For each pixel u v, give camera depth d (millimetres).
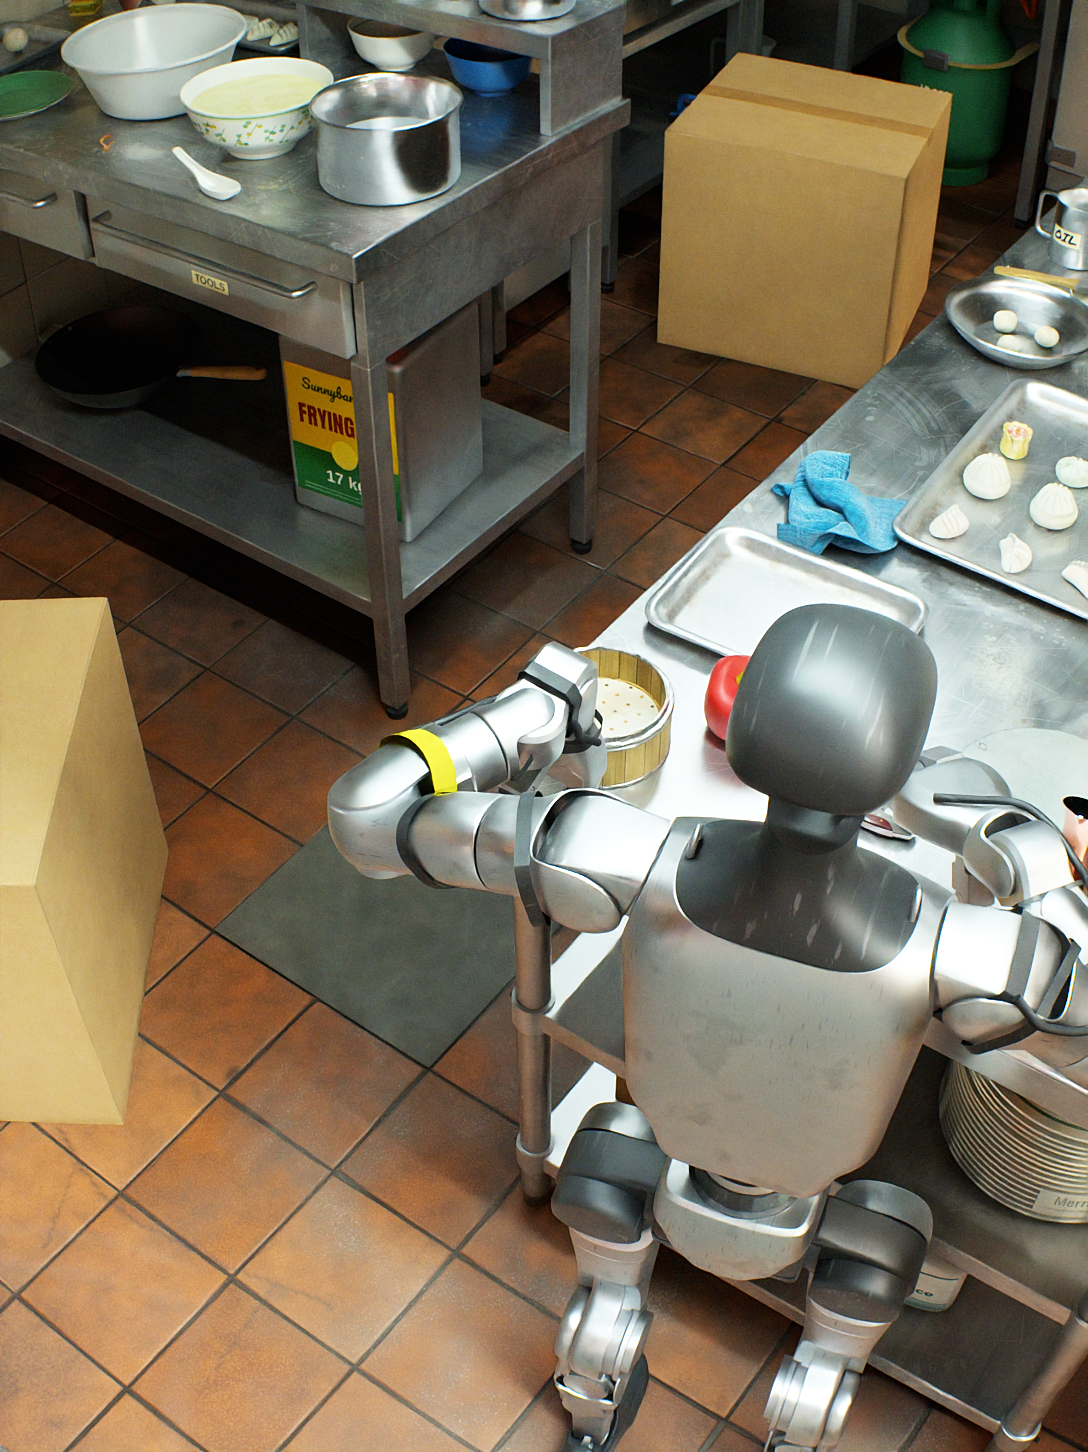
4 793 1920
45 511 3169
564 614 2932
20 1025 2016
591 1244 1471
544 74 2256
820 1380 1515
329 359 2504
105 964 2125
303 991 2353
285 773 2659
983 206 4106
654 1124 1182
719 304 3449
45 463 3286
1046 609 1672
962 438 1891
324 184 2184
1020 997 975
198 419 2961
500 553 3054
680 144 3222
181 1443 1858
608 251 3645
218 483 2818
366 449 2357
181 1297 2002
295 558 2668
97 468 2861
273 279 2227
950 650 1626
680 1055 1095
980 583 1701
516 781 1302
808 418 3372
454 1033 2301
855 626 911
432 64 2539
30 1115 2172
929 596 1685
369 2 2351
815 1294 1322
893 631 920
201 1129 2185
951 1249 1570
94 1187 2115
